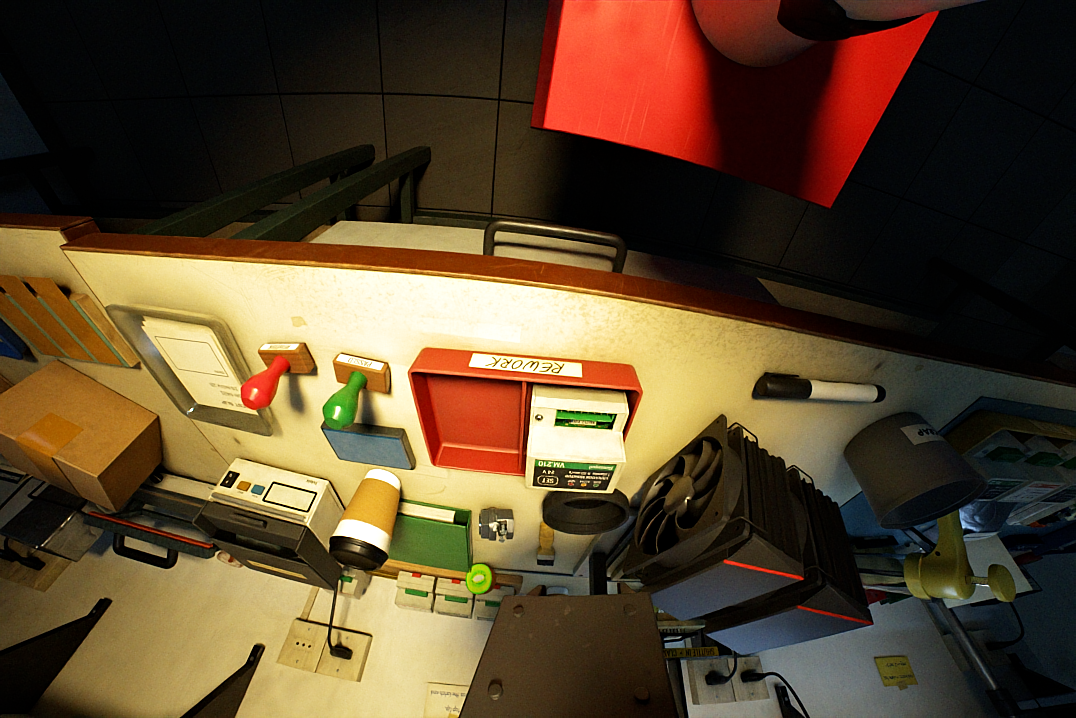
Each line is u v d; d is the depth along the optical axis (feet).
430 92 2.724
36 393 1.114
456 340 0.865
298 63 2.525
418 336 0.862
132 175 3.124
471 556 1.740
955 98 2.284
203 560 2.116
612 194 3.286
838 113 0.882
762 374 0.880
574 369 0.838
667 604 0.859
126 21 2.203
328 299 0.799
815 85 0.843
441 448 1.110
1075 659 2.968
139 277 0.765
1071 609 3.121
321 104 2.763
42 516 1.575
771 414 0.983
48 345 1.089
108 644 1.604
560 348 0.864
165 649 1.669
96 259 0.728
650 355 0.862
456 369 0.811
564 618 0.523
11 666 1.229
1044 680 1.769
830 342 0.794
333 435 1.103
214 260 0.733
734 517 0.737
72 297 0.935
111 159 2.994
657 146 1.023
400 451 1.127
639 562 0.874
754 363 0.857
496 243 1.118
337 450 1.163
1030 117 2.254
